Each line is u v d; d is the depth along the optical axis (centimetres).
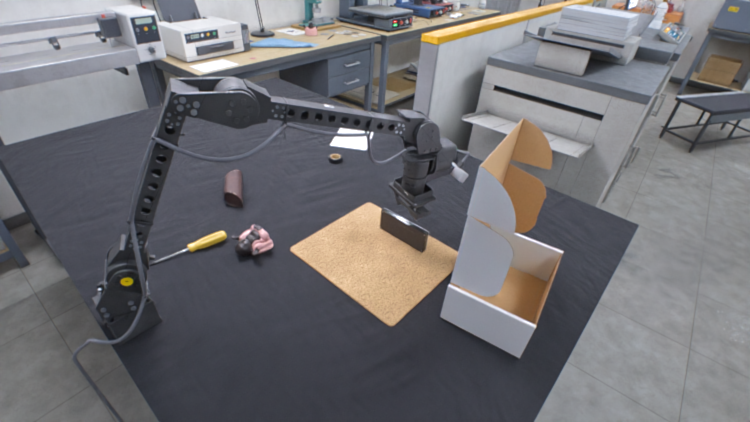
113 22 172.9
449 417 68.3
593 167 161.9
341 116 72.1
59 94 201.2
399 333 82.3
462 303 80.1
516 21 203.0
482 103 181.5
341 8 316.4
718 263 216.2
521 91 167.3
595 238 112.3
